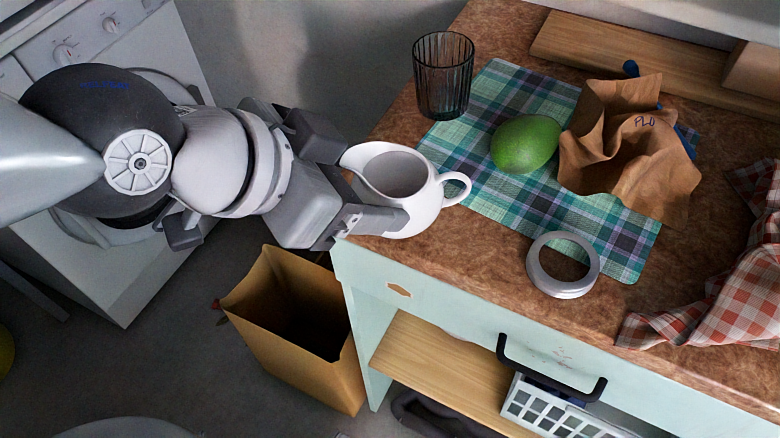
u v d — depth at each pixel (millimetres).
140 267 1437
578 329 518
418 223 449
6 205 207
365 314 896
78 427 540
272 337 1071
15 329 1503
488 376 1027
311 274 1197
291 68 1268
